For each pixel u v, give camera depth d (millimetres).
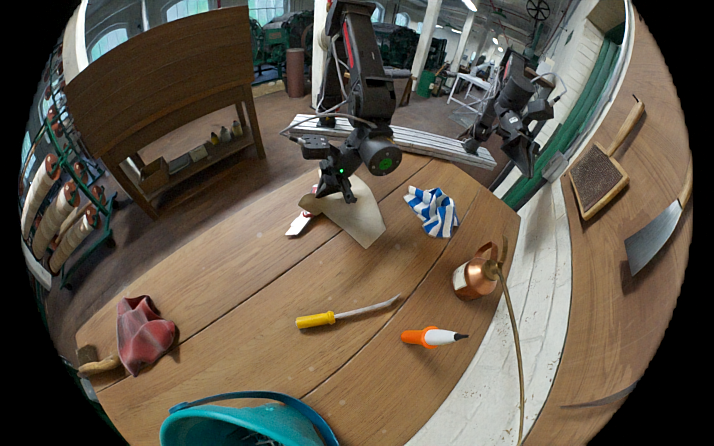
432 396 201
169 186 1196
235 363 206
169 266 284
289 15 2756
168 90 748
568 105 697
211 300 270
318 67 2189
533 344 150
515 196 1353
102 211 752
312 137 319
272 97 3026
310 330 277
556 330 128
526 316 215
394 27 5173
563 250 225
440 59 7721
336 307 312
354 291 337
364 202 463
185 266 297
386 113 287
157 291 237
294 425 108
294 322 282
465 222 483
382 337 282
